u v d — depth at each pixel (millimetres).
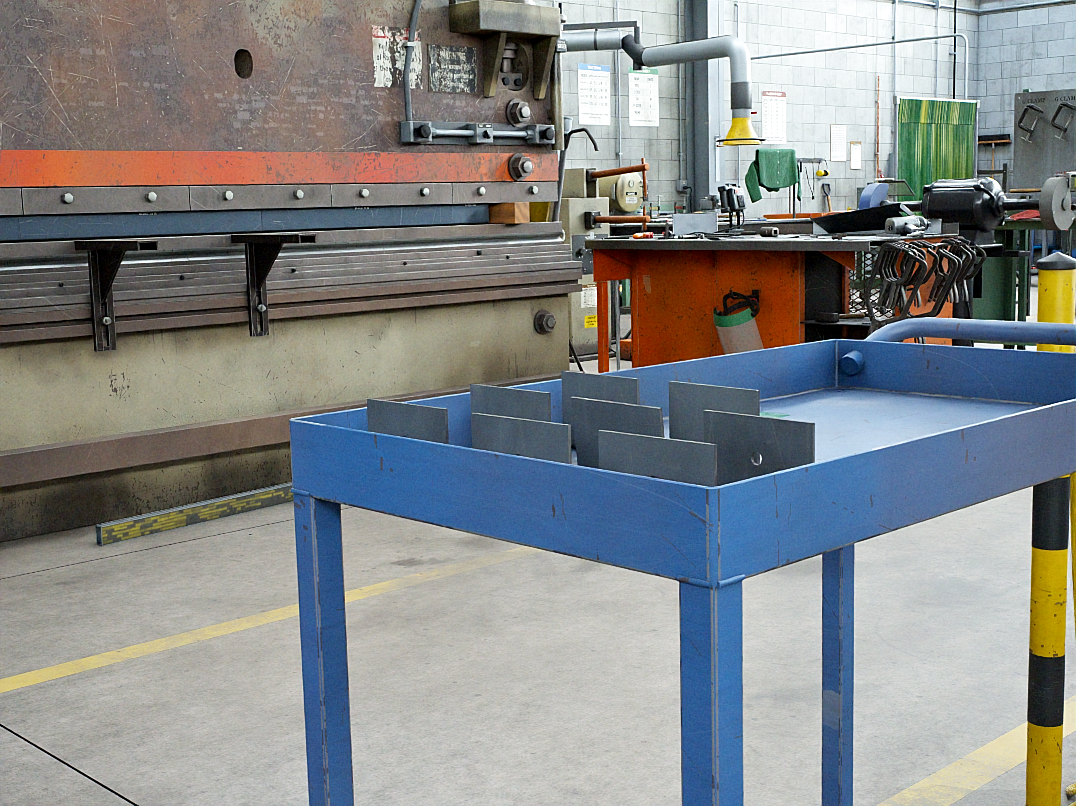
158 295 4756
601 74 13352
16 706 3008
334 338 5356
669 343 6963
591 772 2582
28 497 4574
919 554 4077
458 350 5790
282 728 2840
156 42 4798
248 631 3501
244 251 5106
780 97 15281
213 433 4885
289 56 5166
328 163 5319
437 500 1051
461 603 3698
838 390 1700
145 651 3360
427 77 5616
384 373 5536
